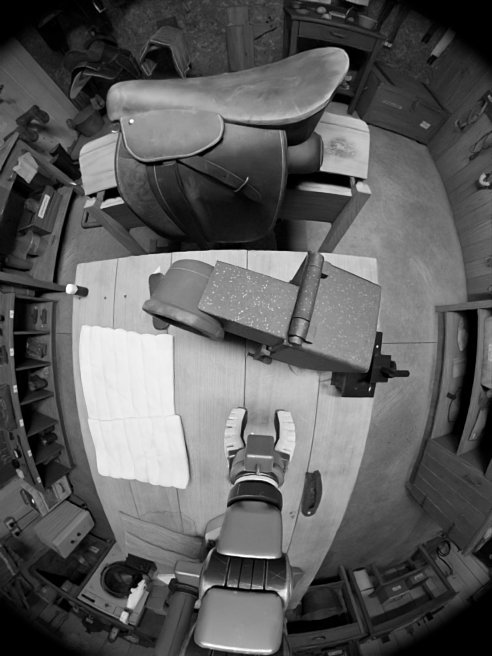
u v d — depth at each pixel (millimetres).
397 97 712
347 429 379
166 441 390
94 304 430
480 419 641
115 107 219
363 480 1111
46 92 668
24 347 1236
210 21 518
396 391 1109
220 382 403
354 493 1113
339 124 287
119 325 423
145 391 406
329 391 384
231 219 476
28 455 844
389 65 620
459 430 913
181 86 221
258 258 399
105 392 416
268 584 56
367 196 384
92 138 1355
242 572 64
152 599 332
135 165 305
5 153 476
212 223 496
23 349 1224
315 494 366
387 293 1126
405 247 1112
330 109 1157
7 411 786
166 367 399
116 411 409
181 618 133
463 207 914
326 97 178
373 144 1126
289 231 1015
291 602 367
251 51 809
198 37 675
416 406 1089
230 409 400
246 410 245
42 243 1108
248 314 183
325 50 144
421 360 1094
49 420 1193
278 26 550
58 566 741
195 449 405
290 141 272
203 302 186
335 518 373
